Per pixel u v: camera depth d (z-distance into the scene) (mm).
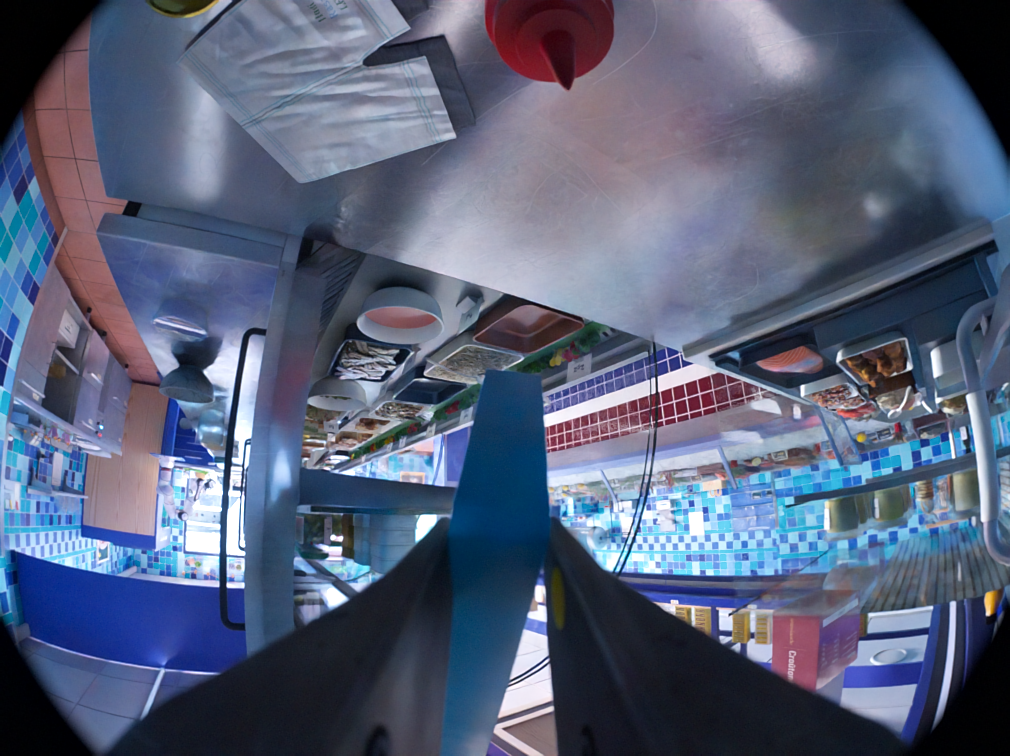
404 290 644
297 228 475
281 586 386
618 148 378
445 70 287
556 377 1115
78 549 2689
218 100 275
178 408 3598
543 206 467
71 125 837
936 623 778
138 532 3211
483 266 587
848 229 461
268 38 230
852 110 277
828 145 330
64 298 1586
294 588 1164
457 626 87
